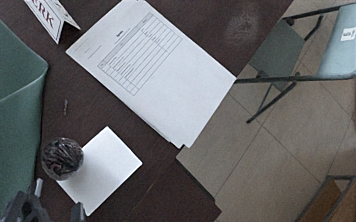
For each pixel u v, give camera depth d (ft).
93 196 1.571
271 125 5.065
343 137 5.622
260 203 4.646
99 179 1.615
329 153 5.390
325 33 6.186
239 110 4.916
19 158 1.512
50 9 1.578
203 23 2.144
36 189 1.067
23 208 0.985
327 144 5.423
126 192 1.689
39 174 1.552
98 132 1.718
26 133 1.547
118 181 1.628
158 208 2.567
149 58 1.876
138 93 1.794
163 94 1.847
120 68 1.796
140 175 1.739
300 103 5.414
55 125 1.644
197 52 2.002
